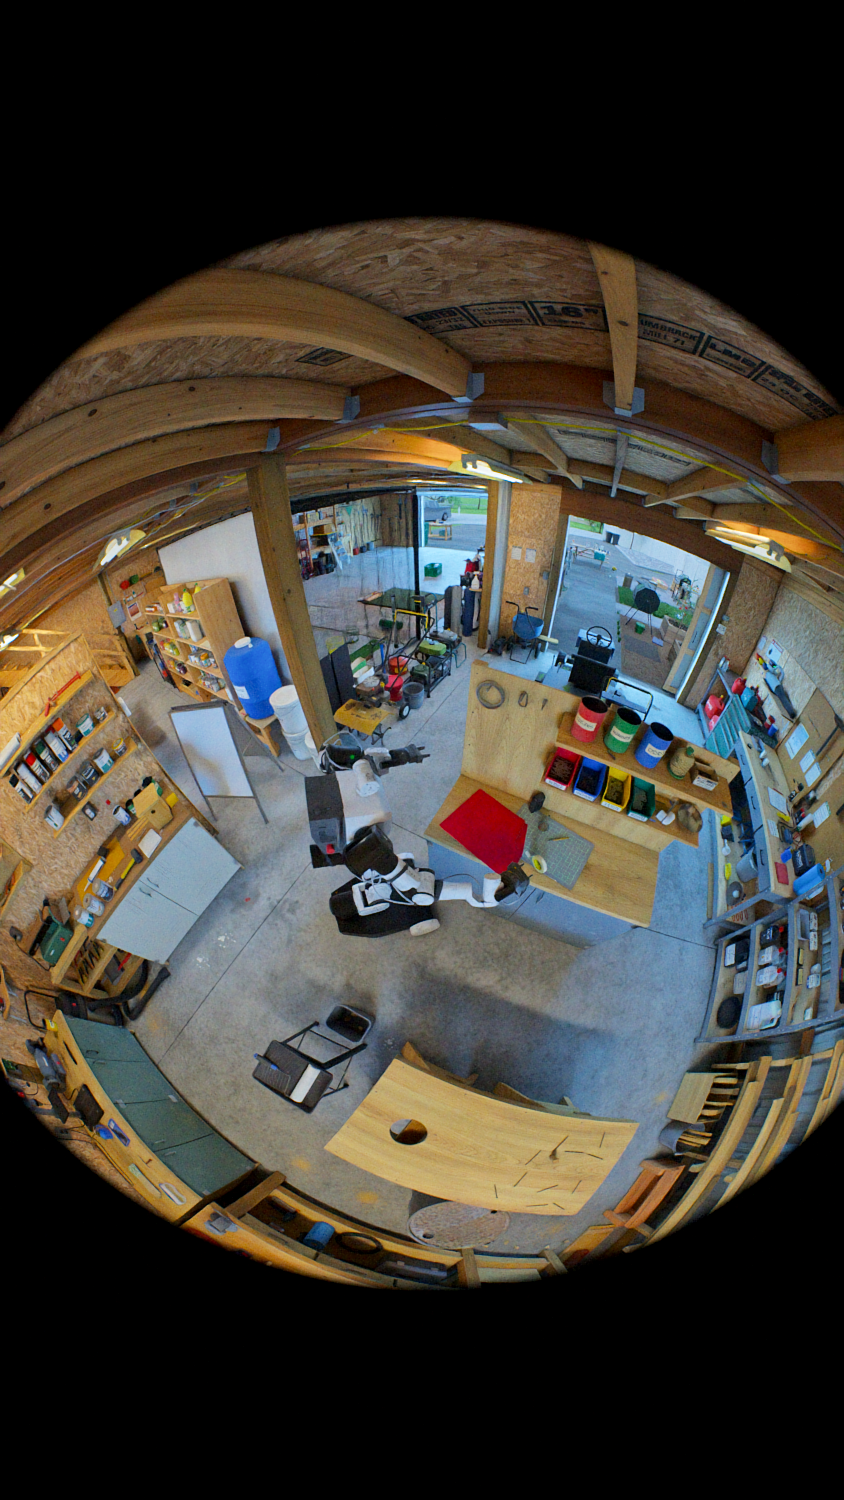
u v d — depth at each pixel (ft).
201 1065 3.315
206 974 5.100
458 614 14.942
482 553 33.886
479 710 4.620
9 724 1.835
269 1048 2.860
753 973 3.151
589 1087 3.423
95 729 3.529
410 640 15.458
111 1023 2.779
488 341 0.799
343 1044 4.489
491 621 14.090
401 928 6.128
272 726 11.296
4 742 1.758
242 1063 3.697
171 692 13.626
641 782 3.798
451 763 9.968
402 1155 1.588
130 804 4.922
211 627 7.648
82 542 2.324
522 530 11.430
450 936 6.347
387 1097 2.305
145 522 3.999
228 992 4.913
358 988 5.447
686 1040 3.552
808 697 4.742
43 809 2.796
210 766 7.180
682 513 6.365
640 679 13.897
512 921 6.193
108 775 3.928
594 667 8.831
